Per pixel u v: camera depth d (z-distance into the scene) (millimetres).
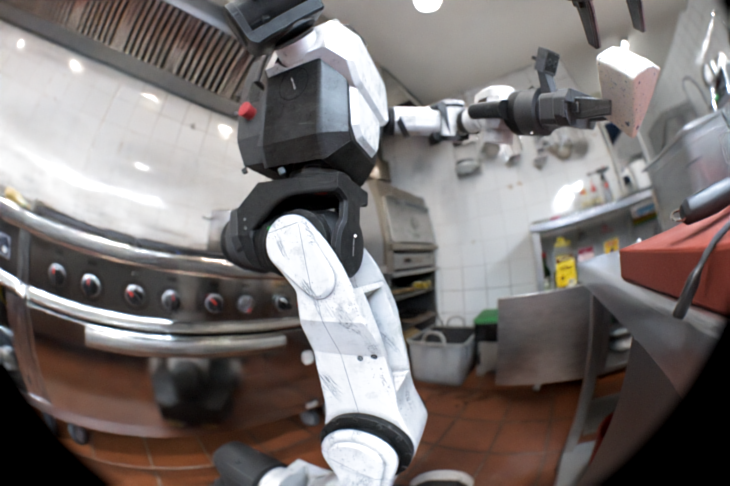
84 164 888
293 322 843
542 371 627
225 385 536
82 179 862
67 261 323
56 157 714
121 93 1160
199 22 1300
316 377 808
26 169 496
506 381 720
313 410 761
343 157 396
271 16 340
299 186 383
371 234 1585
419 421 219
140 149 1237
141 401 289
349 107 394
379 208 1606
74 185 806
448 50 1813
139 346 373
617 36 1246
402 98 1749
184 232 1355
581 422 182
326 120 369
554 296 757
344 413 224
